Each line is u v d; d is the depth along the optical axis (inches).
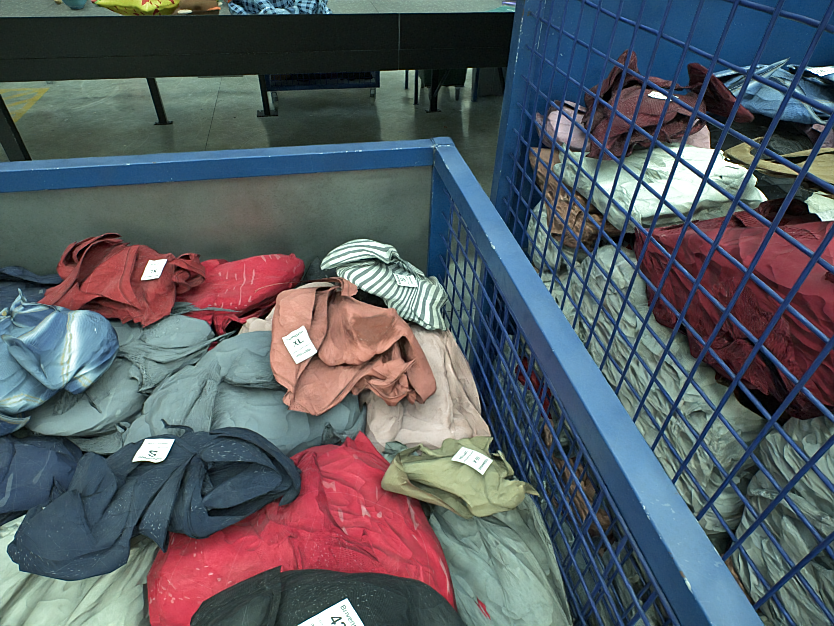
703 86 20.55
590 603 23.38
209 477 21.27
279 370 27.65
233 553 19.68
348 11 97.46
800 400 19.79
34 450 25.70
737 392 35.40
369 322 30.70
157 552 20.94
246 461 21.02
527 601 21.96
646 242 25.26
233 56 78.48
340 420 28.81
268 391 28.61
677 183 30.02
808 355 19.56
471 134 171.55
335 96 195.70
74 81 199.64
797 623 21.01
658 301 27.37
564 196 36.71
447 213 41.59
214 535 20.33
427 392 31.09
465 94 201.99
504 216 45.79
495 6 105.32
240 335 31.46
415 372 31.05
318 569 19.00
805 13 40.15
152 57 76.37
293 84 180.27
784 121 38.67
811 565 20.09
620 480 17.78
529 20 35.72
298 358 27.97
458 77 190.18
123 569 19.55
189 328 32.35
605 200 31.18
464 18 81.58
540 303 24.31
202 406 25.88
